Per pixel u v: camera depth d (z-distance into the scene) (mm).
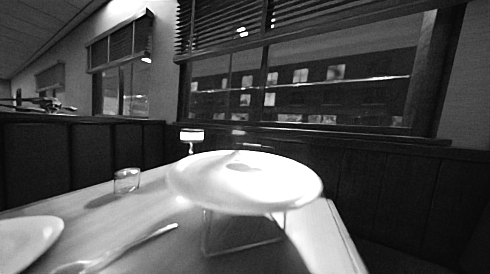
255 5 671
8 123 488
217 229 264
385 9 443
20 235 218
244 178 236
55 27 1937
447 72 434
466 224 414
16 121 506
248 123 769
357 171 529
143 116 1248
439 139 429
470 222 410
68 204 312
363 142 513
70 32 2017
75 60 1954
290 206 152
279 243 241
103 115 1638
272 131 670
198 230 259
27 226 234
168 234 246
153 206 323
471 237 400
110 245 218
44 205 303
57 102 959
